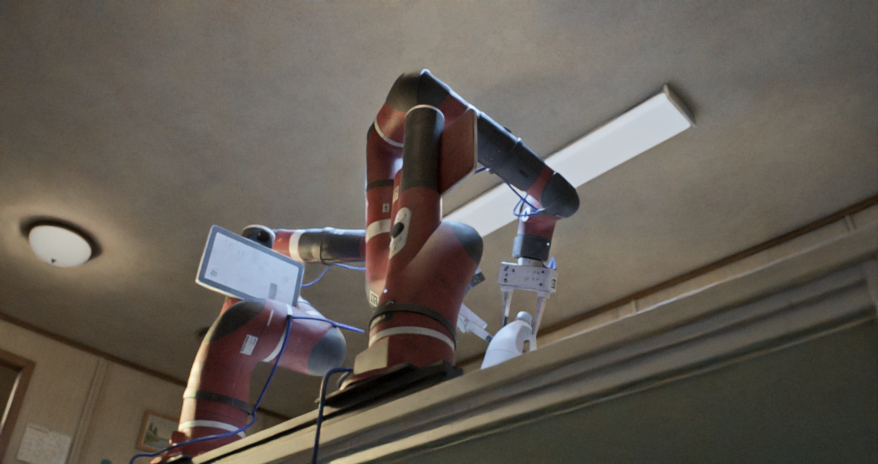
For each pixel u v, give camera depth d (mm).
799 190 2853
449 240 1125
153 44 2318
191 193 2983
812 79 2359
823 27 2176
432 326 1011
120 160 2815
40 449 3826
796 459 960
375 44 2296
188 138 2697
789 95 2426
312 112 2563
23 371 3929
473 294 3626
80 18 2227
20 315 3970
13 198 3041
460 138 1235
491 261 3361
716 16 2167
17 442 3750
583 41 2264
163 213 3108
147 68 2406
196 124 2632
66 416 4023
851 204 2916
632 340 672
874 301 527
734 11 2148
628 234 3144
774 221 3032
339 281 3554
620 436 893
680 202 2943
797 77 2356
